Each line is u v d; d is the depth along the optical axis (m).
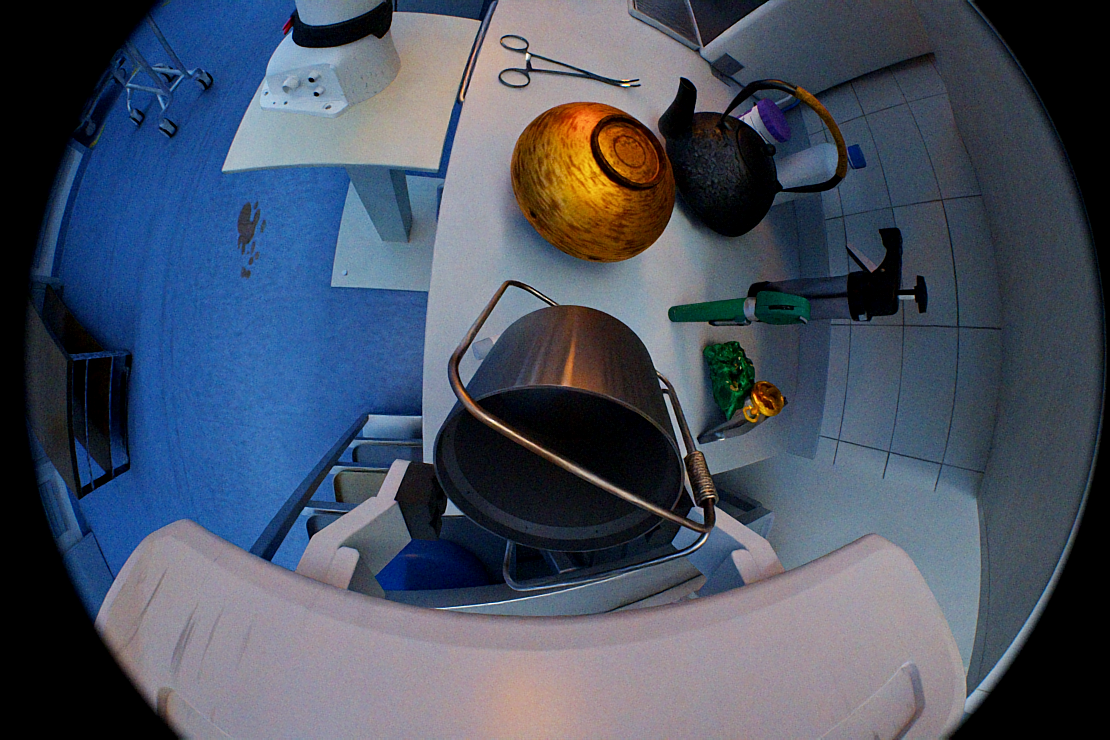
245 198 0.715
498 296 0.083
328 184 0.863
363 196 0.607
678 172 0.305
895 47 0.135
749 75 0.374
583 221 0.207
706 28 0.327
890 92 0.217
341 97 0.258
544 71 0.267
